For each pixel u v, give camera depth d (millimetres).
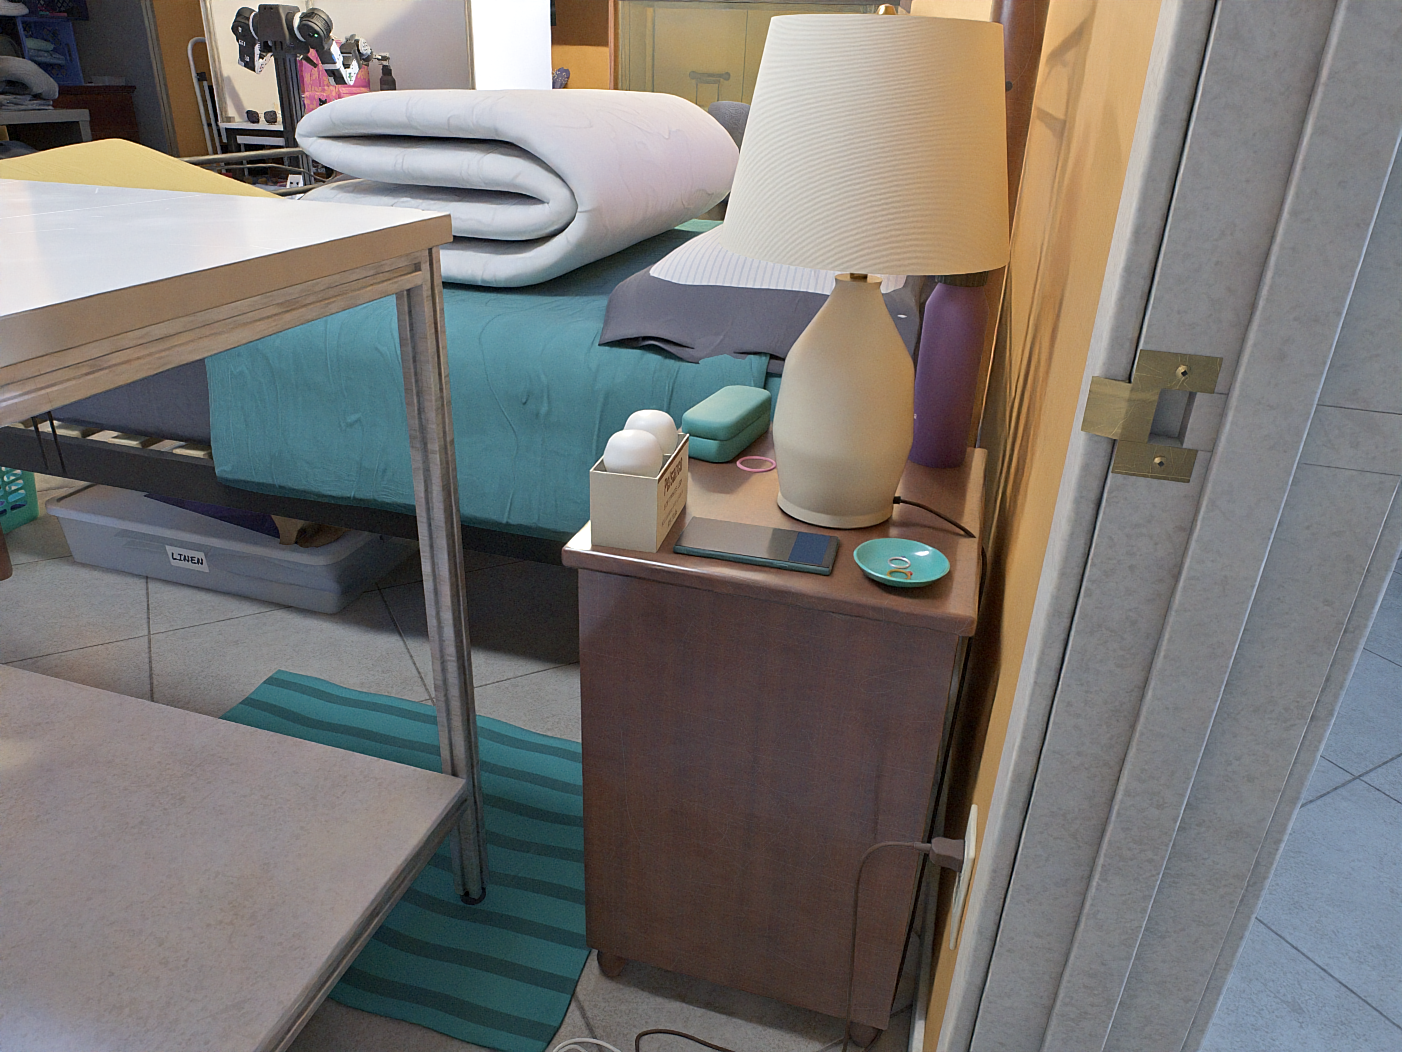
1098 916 528
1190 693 460
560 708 1732
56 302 557
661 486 922
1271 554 433
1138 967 548
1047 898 547
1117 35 715
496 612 2030
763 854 1045
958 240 815
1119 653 474
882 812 975
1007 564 985
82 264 661
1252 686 461
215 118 4884
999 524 1234
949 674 888
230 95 4196
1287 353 389
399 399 1564
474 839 1260
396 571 2179
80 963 941
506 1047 1116
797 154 811
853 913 919
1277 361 391
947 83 777
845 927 1053
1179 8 367
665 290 1488
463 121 1608
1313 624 440
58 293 578
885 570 908
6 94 3486
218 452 1702
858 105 779
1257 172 375
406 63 4556
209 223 844
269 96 4422
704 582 908
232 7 4127
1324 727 465
